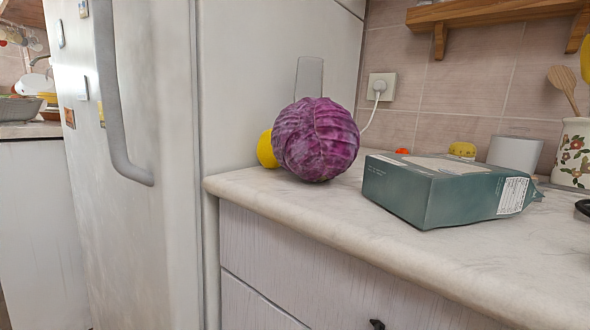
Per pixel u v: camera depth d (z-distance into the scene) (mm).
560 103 574
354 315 309
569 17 547
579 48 544
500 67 628
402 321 271
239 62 455
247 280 437
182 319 464
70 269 992
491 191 286
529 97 604
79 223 835
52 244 934
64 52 641
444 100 712
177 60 369
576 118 463
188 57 382
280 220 324
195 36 395
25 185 849
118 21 409
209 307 511
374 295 288
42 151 866
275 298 398
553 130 587
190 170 419
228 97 451
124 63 419
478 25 633
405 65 762
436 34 646
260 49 487
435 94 724
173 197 405
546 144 598
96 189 642
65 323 1013
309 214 301
